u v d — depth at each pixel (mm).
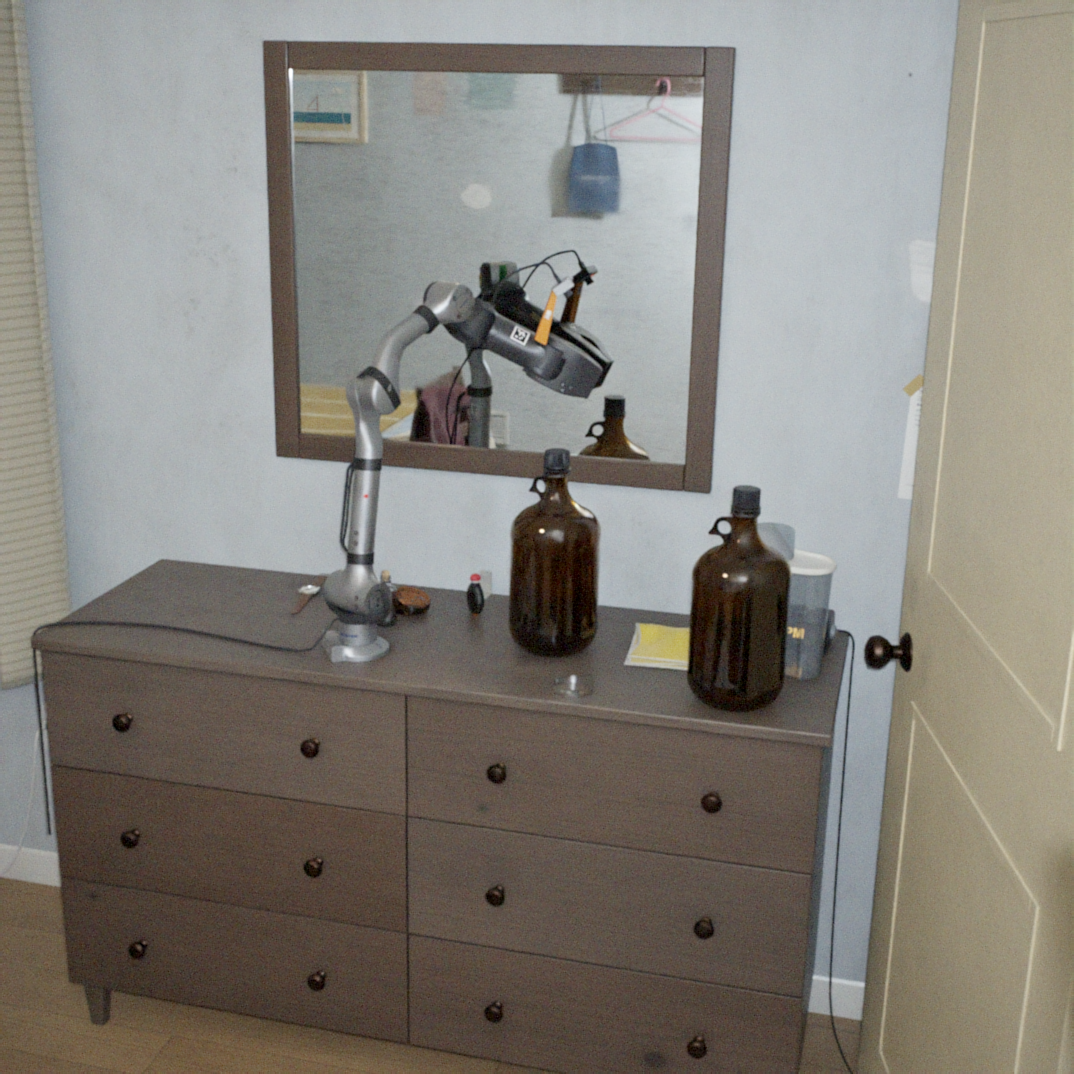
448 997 2642
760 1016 2491
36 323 2921
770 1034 2496
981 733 1993
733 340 2668
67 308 2992
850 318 2605
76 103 2864
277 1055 2833
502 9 2610
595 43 2585
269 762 2600
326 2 2686
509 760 2478
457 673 2520
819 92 2514
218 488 3018
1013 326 1891
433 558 2939
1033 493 1807
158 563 3051
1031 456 1816
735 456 2726
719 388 2699
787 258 2604
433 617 2778
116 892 2766
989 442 1980
